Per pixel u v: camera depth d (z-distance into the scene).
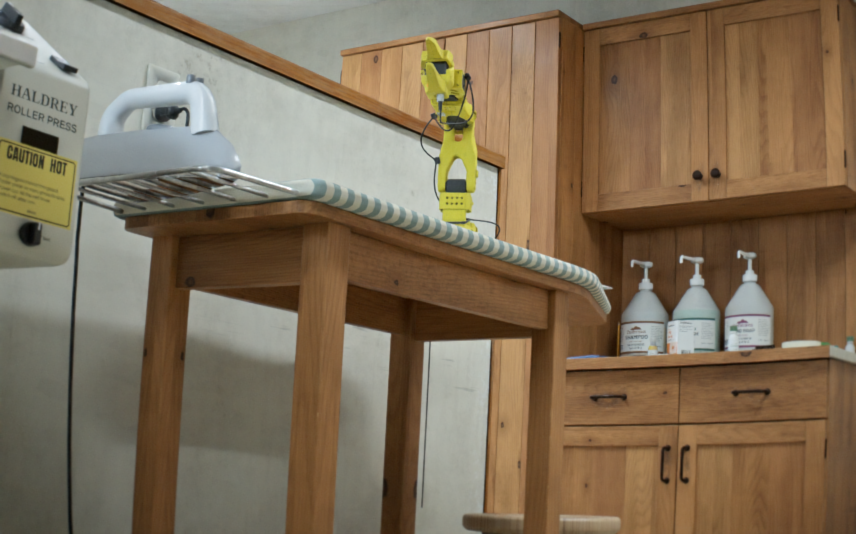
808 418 3.371
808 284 3.996
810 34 3.913
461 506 2.645
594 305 2.325
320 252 1.679
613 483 3.656
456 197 2.193
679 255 4.290
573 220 4.160
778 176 3.840
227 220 1.717
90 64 1.988
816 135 3.812
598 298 2.342
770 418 3.433
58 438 1.822
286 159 2.348
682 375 3.625
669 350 3.797
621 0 4.717
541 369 2.116
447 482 2.616
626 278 4.380
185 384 2.058
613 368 3.728
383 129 2.603
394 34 5.291
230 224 1.742
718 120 4.009
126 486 1.915
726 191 3.928
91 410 1.885
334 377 1.647
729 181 3.930
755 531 3.364
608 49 4.324
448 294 1.908
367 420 2.432
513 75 4.307
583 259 4.182
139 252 2.020
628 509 3.604
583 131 4.282
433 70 1.951
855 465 3.533
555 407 2.093
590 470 3.711
